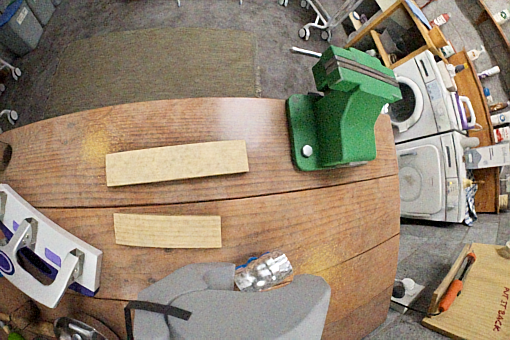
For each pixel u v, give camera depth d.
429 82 0.794
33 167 0.160
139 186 0.220
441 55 0.747
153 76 1.041
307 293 0.074
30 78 0.685
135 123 0.225
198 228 0.223
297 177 0.285
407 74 0.955
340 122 0.230
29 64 0.665
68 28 0.807
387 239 0.344
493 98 0.546
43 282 0.138
